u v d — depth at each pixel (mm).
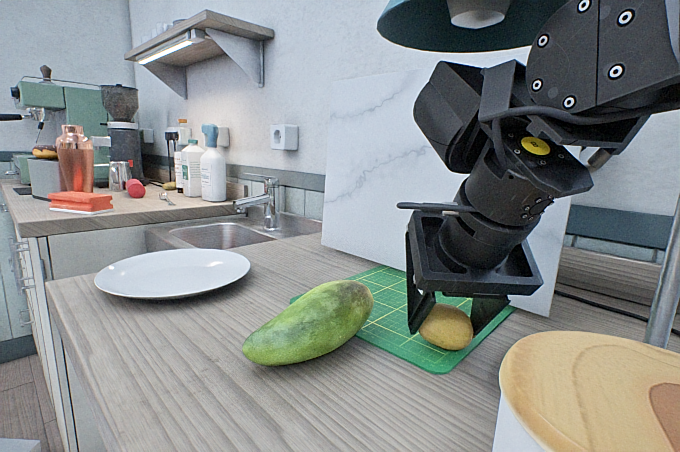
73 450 998
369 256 605
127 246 998
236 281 522
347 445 241
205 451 232
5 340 1747
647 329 279
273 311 432
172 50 1125
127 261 535
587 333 214
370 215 597
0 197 1642
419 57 708
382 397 290
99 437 1038
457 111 253
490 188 233
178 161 1352
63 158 1017
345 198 635
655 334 273
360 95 592
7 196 1171
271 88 1068
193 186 1293
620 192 510
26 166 1402
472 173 252
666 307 267
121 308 425
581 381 168
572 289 541
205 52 1219
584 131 206
